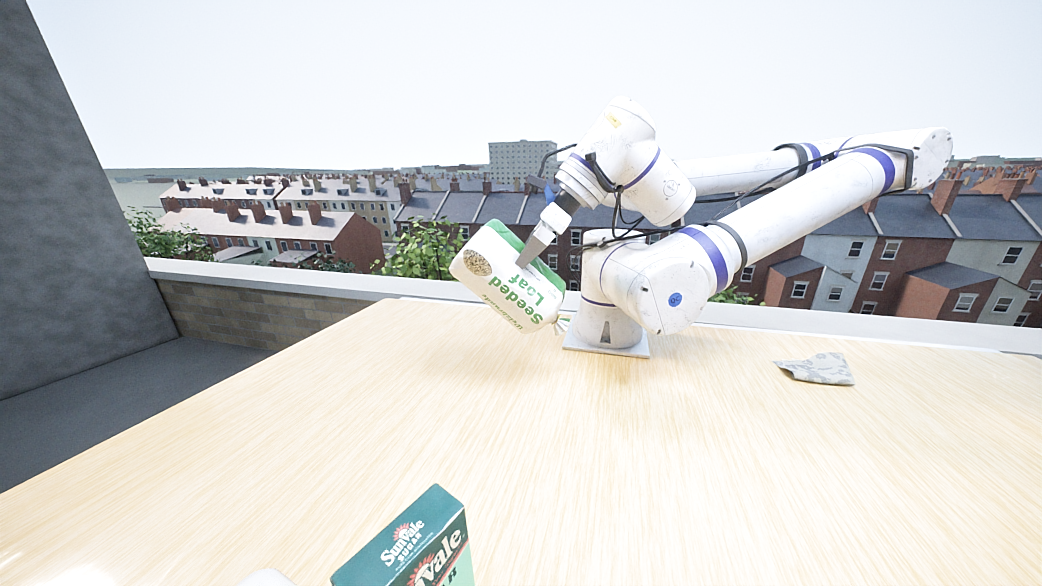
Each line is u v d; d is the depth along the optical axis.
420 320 1.037
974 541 0.402
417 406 0.646
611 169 0.545
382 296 1.899
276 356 0.831
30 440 1.569
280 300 2.173
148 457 0.530
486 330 0.967
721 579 0.366
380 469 0.506
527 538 0.408
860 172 0.655
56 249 1.988
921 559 0.384
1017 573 0.370
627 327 0.837
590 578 0.367
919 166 0.651
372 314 1.085
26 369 1.923
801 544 0.400
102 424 1.670
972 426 0.587
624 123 0.521
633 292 0.607
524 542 0.404
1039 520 0.426
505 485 0.479
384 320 1.039
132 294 2.315
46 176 1.932
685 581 0.364
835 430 0.579
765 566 0.378
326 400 0.665
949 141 0.647
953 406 0.638
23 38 1.821
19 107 1.828
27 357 1.923
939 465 0.508
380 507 0.448
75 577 0.370
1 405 1.815
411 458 0.526
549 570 0.375
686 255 0.617
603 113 0.544
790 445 0.547
